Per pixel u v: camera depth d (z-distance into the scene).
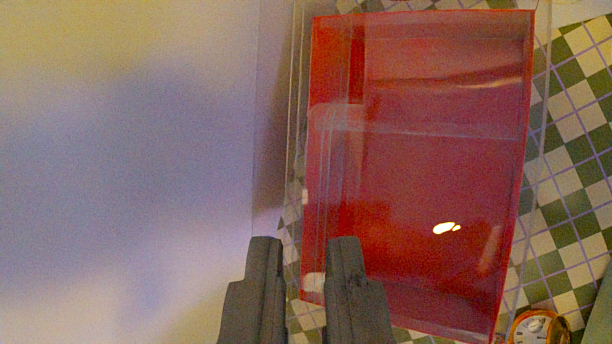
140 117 0.186
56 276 0.168
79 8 0.135
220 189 0.271
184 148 0.224
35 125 0.137
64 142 0.152
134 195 0.200
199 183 0.248
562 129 0.251
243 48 0.238
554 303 0.265
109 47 0.155
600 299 0.242
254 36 0.243
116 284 0.208
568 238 0.257
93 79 0.154
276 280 0.105
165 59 0.187
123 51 0.163
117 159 0.182
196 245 0.268
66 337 0.183
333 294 0.101
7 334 0.148
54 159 0.150
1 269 0.139
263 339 0.086
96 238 0.185
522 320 0.270
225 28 0.217
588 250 0.250
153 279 0.237
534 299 0.273
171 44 0.186
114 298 0.210
